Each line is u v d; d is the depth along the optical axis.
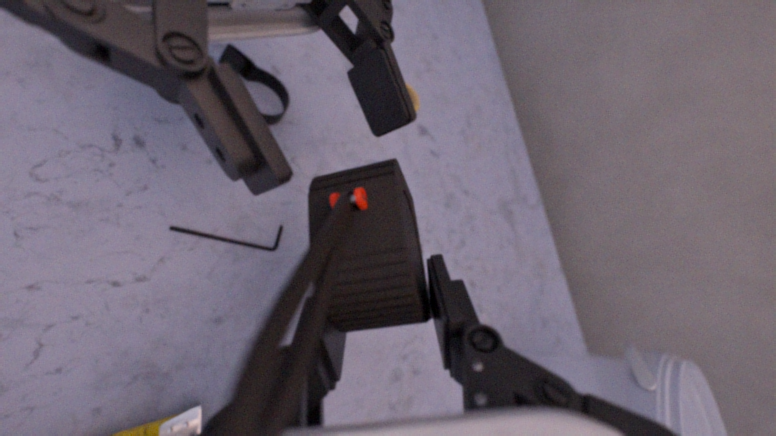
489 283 0.418
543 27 0.619
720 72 0.437
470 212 0.429
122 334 0.175
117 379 0.170
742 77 0.422
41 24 0.070
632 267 0.557
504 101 0.593
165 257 0.196
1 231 0.156
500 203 0.489
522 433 0.050
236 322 0.213
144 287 0.186
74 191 0.177
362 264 0.092
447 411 0.316
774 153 0.410
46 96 0.179
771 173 0.414
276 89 0.270
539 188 0.674
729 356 0.473
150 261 0.191
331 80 0.322
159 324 0.187
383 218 0.094
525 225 0.527
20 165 0.166
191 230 0.207
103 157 0.188
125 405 0.169
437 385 0.316
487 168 0.489
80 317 0.166
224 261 0.217
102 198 0.184
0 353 0.147
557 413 0.054
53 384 0.155
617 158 0.551
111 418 0.165
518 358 0.083
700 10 0.444
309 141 0.287
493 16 0.703
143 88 0.211
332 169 0.296
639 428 0.066
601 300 0.607
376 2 0.140
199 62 0.082
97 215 0.180
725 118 0.440
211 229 0.217
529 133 0.675
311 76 0.306
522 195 0.547
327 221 0.075
